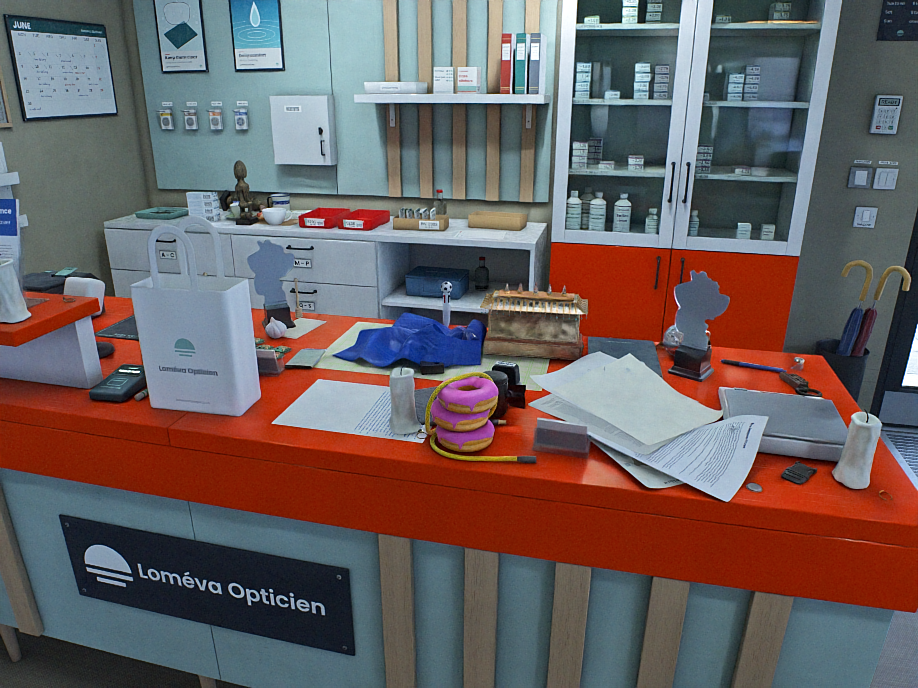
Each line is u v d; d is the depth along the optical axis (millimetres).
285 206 3266
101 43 3148
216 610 1387
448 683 1304
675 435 1191
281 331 1652
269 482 1208
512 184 3078
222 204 3403
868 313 2643
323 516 1205
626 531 1062
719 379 1432
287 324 1732
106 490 1354
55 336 1354
